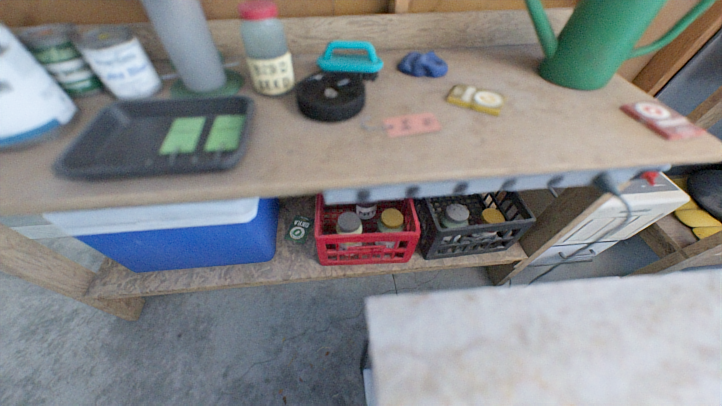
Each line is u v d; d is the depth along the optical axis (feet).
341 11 2.619
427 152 1.644
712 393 1.203
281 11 2.574
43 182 1.496
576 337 1.350
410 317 1.414
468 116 1.887
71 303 3.829
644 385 1.222
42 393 3.164
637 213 2.966
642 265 4.165
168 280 3.026
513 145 1.683
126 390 3.179
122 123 1.818
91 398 3.132
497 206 3.315
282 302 3.826
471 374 1.252
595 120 1.850
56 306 3.803
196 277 3.047
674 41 3.084
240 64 2.420
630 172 1.869
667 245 3.461
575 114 1.897
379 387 1.222
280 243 3.324
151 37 2.329
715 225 3.417
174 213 2.265
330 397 3.129
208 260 2.993
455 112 1.919
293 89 2.134
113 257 2.747
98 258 4.279
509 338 1.348
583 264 4.179
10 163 1.597
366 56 2.207
